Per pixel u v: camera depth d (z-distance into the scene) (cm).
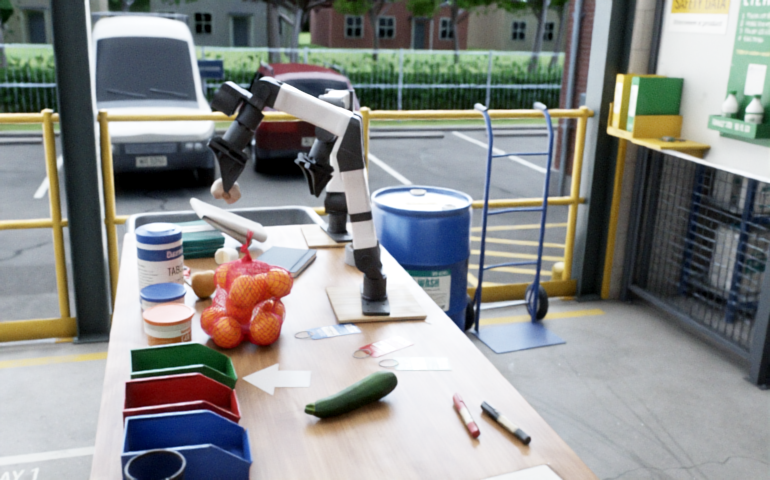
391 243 338.3
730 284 406.5
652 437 295.0
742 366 358.4
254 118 176.8
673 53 382.2
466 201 356.2
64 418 296.1
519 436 130.5
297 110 175.7
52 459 269.3
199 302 188.5
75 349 355.5
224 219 223.1
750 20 330.5
